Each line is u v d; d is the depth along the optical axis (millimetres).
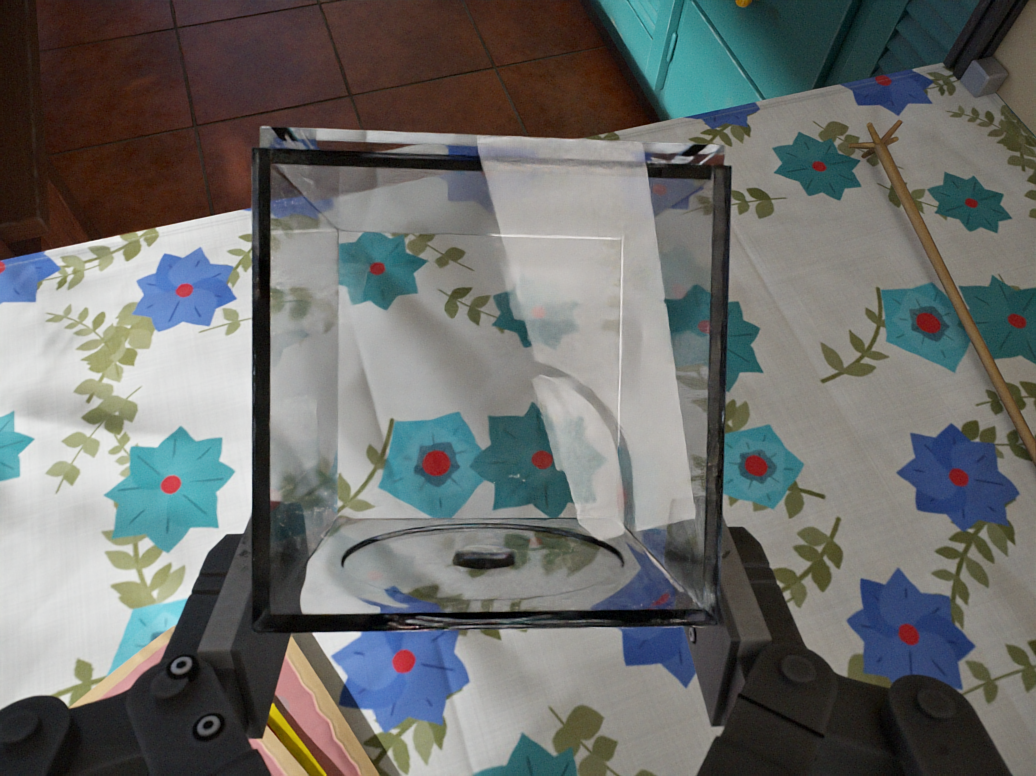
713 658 132
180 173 1554
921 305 453
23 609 348
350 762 318
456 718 333
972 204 494
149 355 415
